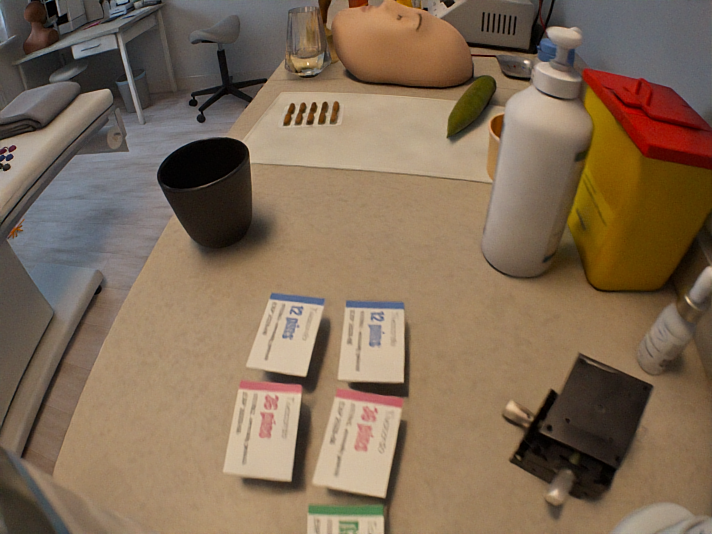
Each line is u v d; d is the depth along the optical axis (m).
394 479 0.246
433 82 0.624
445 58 0.604
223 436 0.266
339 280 0.365
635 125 0.248
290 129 0.548
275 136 0.537
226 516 0.225
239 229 0.383
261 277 0.369
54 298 1.394
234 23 2.342
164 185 0.331
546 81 0.256
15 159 1.009
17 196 0.942
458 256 0.382
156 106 2.793
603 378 0.239
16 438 0.961
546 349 0.309
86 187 2.094
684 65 0.331
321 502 0.235
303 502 0.235
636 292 0.344
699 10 0.277
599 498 0.221
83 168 2.253
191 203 0.335
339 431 0.247
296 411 0.257
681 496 0.207
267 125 0.560
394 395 0.289
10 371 1.053
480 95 0.543
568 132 0.260
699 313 0.231
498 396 0.285
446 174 0.467
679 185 0.251
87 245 1.742
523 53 0.793
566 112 0.259
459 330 0.326
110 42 2.118
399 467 0.252
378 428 0.248
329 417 0.278
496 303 0.343
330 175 0.473
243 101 2.700
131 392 0.286
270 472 0.228
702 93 0.307
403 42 0.589
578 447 0.218
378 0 1.148
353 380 0.273
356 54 0.616
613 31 0.494
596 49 0.566
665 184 0.253
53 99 1.190
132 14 2.250
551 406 0.261
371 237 0.401
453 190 0.450
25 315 1.156
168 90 2.986
